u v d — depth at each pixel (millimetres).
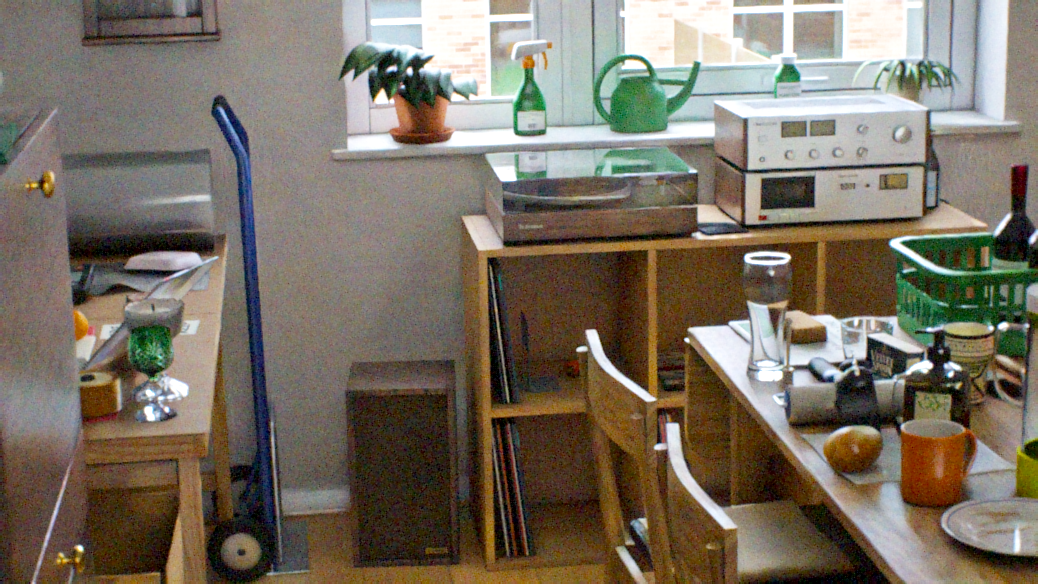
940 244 3357
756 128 4165
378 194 4481
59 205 2632
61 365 2564
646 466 2803
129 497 3554
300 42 4376
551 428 4591
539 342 4537
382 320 4554
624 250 4121
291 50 4378
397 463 4243
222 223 4451
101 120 4360
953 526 2336
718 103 4380
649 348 4181
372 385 4228
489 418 4172
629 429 2858
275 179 4443
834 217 4243
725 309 4577
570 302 4524
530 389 4310
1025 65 4607
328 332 4544
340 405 4590
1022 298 3103
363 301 4537
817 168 4261
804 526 3142
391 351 4574
